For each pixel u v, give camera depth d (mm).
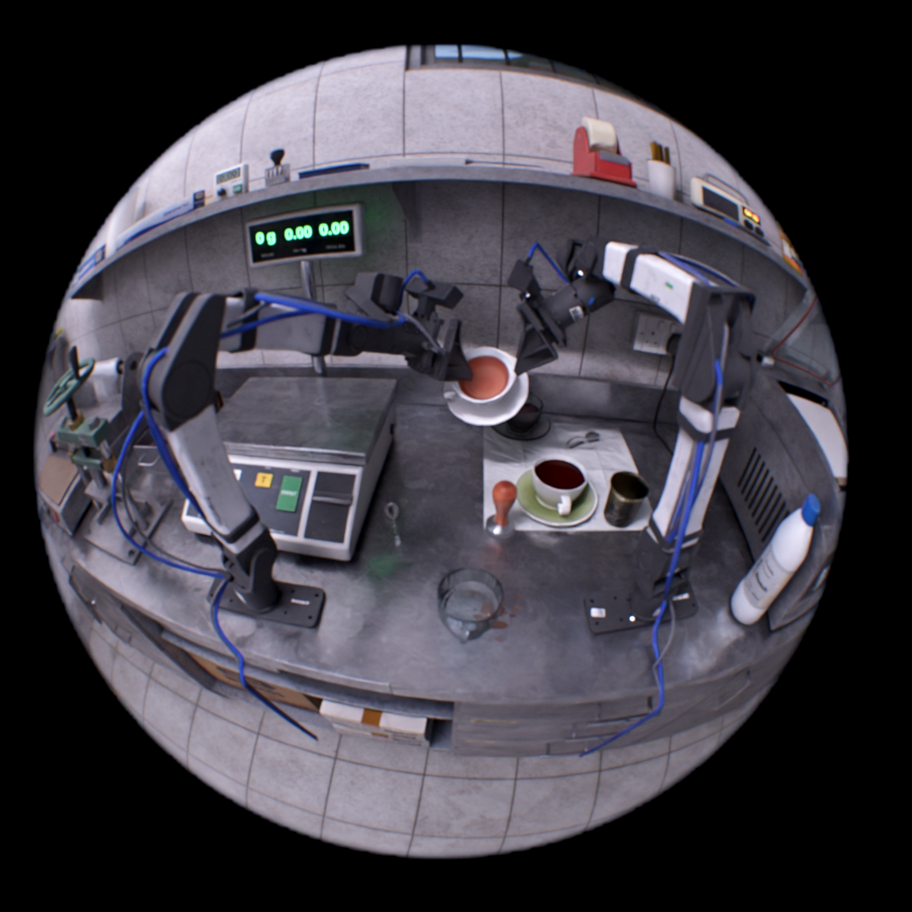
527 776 960
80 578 717
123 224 589
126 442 355
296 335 447
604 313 822
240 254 816
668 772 799
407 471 813
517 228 736
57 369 1011
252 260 695
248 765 911
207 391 346
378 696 788
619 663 478
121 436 827
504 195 695
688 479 372
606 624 522
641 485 666
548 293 816
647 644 495
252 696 1052
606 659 486
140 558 602
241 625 528
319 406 760
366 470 682
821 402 556
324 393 798
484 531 689
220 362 1015
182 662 906
